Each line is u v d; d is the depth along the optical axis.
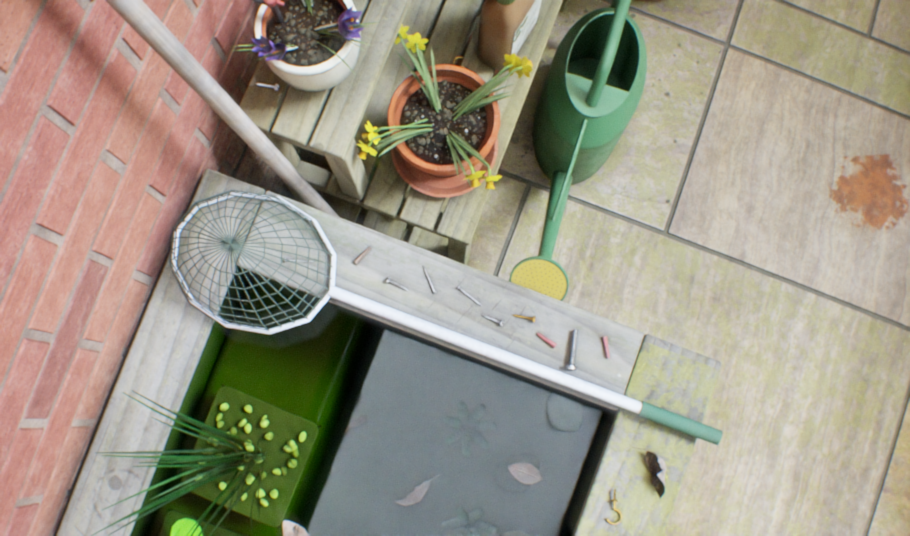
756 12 1.845
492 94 1.274
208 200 1.146
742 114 1.811
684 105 1.813
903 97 1.818
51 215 0.874
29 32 0.726
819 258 1.765
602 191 1.786
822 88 1.820
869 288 1.756
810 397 1.724
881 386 1.726
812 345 1.739
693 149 1.804
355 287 1.199
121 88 0.922
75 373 1.069
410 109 1.294
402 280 1.201
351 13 1.036
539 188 1.792
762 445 1.710
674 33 1.837
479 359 1.202
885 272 1.761
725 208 1.781
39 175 0.824
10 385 0.912
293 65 1.060
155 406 1.176
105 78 0.880
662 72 1.824
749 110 1.812
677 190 1.791
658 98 1.816
